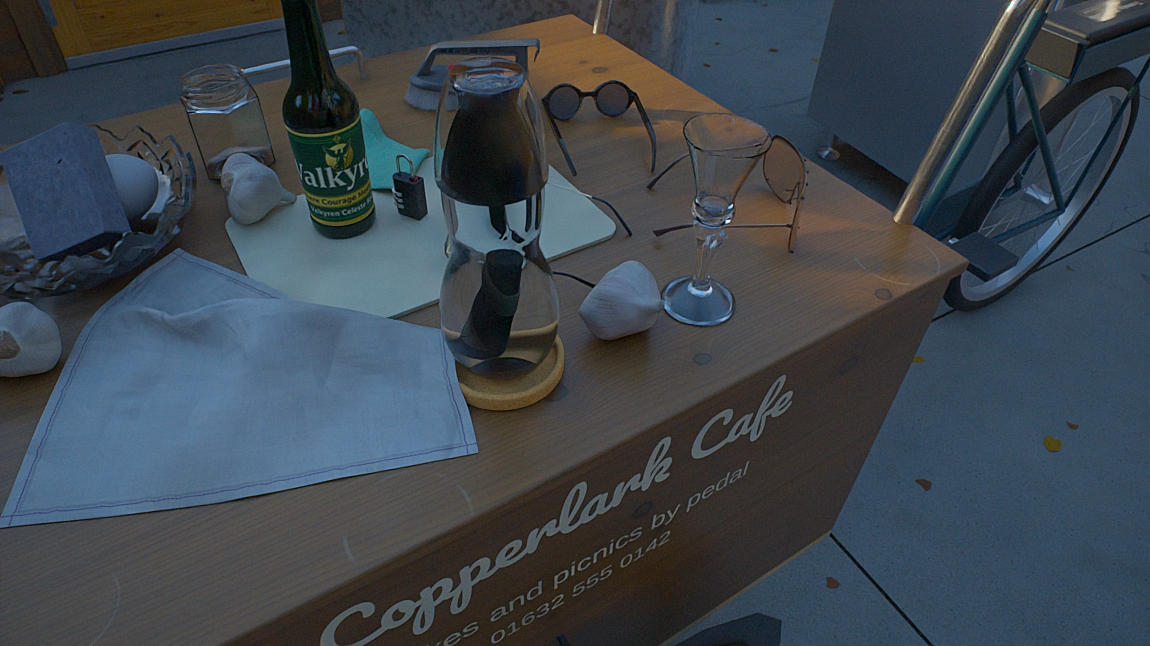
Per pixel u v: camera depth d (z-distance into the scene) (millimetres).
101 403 542
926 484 1458
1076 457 1514
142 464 504
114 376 563
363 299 630
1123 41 1279
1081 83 1434
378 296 633
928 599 1282
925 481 1462
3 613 425
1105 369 1703
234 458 510
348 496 492
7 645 411
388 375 567
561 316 625
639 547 686
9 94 2602
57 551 456
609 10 1052
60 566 448
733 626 760
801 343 608
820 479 863
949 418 1586
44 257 617
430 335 578
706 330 617
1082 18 1283
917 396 1631
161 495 487
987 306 1859
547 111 829
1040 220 1597
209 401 546
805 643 1222
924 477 1472
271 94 912
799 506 880
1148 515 1412
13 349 537
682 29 1672
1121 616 1260
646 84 951
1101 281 1944
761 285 661
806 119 2564
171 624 424
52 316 612
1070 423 1581
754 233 718
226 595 438
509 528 534
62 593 436
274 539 467
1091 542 1368
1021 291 1906
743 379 578
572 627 713
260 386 554
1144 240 2087
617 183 778
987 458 1509
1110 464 1502
